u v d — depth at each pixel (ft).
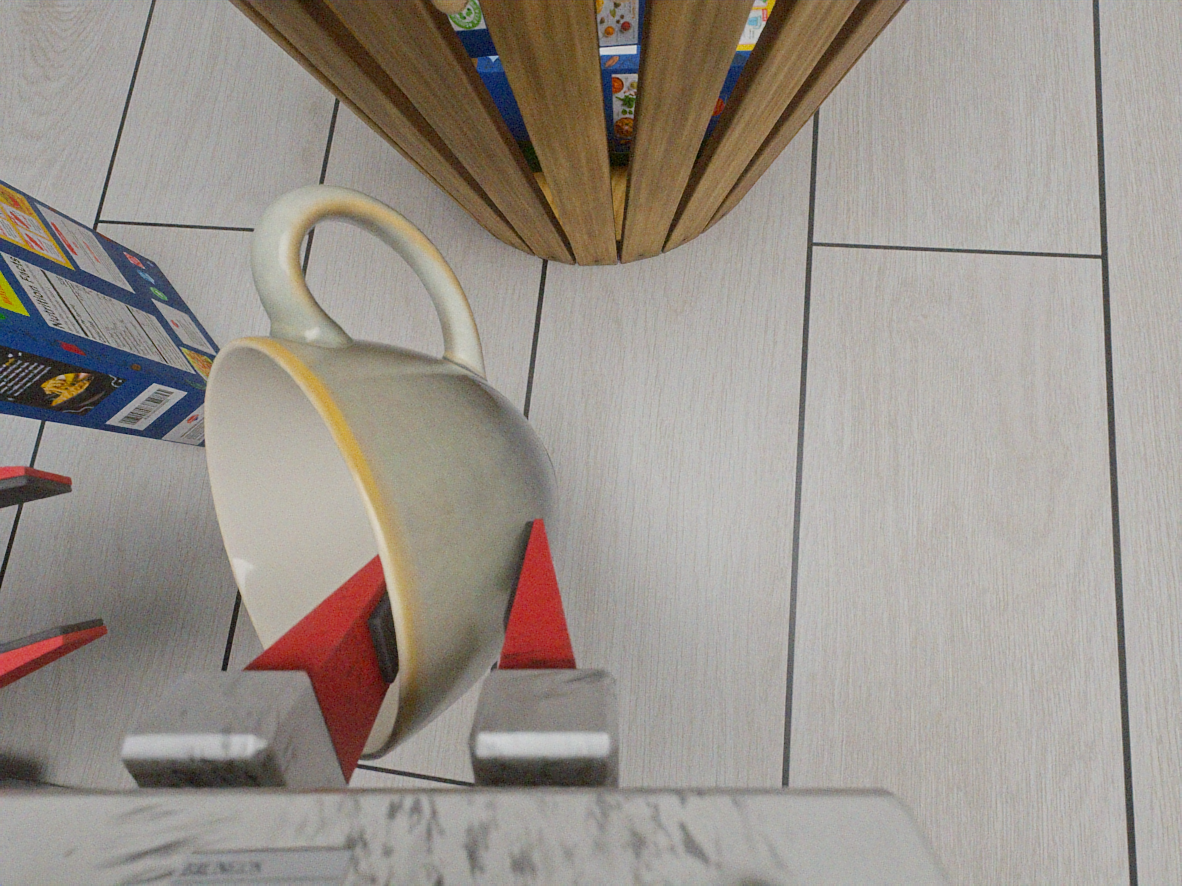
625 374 0.883
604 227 0.717
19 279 0.629
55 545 0.933
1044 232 0.854
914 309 0.854
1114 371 0.810
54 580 0.922
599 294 0.910
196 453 0.935
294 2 0.358
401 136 0.558
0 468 0.339
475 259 0.944
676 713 0.792
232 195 1.014
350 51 0.412
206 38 1.080
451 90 0.414
